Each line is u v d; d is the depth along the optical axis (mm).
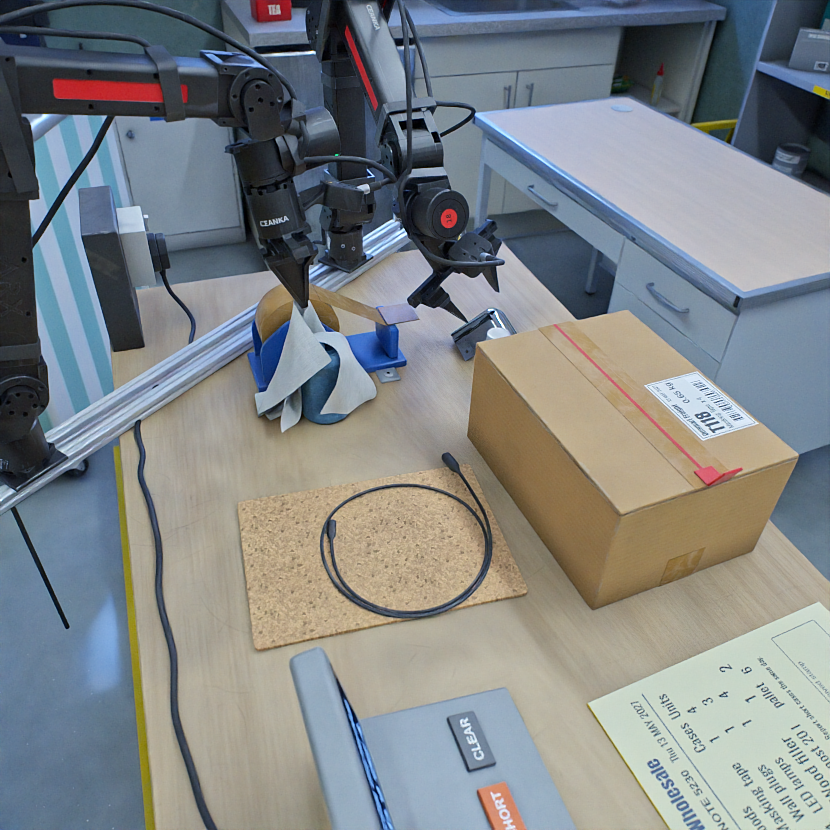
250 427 991
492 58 2750
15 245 728
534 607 785
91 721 1565
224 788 633
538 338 907
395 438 984
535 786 624
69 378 1957
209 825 604
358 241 1266
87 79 682
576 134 2224
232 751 658
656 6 2897
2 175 674
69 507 2023
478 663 732
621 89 3308
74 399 1991
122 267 1036
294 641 740
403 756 621
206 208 3090
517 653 742
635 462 742
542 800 615
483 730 655
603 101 2478
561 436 768
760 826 621
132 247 1061
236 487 906
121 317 1081
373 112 991
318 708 514
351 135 1138
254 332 1068
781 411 1886
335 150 852
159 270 1106
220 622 759
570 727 685
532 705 700
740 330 1607
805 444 2048
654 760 660
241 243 3225
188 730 671
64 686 1623
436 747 633
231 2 2714
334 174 1177
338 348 938
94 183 2027
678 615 783
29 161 676
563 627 767
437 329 1187
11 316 765
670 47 3195
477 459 957
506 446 884
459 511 881
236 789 633
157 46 744
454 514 877
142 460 927
